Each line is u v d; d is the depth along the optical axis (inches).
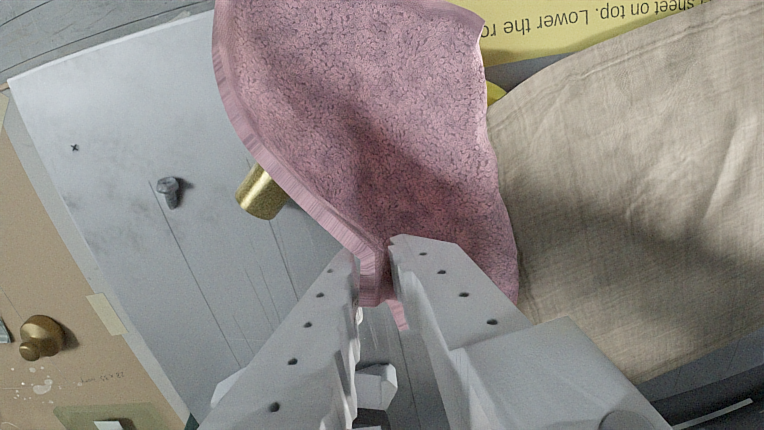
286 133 5.68
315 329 3.05
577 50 6.60
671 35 6.49
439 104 5.81
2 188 13.76
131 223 7.51
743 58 6.71
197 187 7.28
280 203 6.78
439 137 6.04
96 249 7.69
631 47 6.57
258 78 5.62
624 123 7.18
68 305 16.37
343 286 3.56
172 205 7.21
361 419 6.54
